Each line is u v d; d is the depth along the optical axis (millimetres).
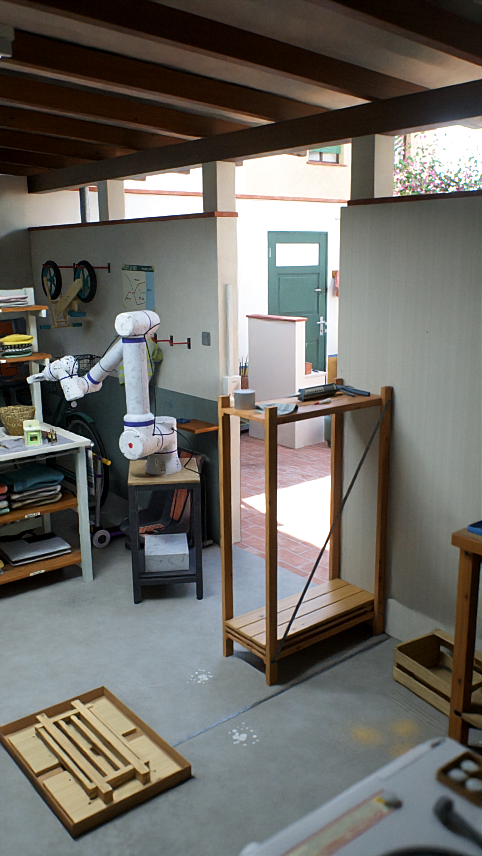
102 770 2645
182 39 2643
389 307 3363
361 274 3463
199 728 2968
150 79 3308
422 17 2443
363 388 3563
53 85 3702
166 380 5040
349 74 3160
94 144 5274
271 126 3881
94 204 6726
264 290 8132
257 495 5830
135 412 3807
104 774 2653
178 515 4823
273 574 3147
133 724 2991
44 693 3217
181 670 3386
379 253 3361
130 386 3783
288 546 4809
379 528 3547
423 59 3094
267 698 3162
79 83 3691
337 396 3458
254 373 7505
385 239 3322
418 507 3409
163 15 2581
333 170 15139
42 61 2999
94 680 3313
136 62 3252
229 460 3294
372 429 3558
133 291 5195
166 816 2502
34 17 2787
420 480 3376
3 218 6241
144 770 2630
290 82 3564
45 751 2804
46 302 6346
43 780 2674
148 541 4248
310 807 2536
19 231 6344
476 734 2909
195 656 3503
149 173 4898
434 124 3125
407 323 3298
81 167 5532
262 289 8112
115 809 2501
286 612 3519
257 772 2711
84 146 5230
